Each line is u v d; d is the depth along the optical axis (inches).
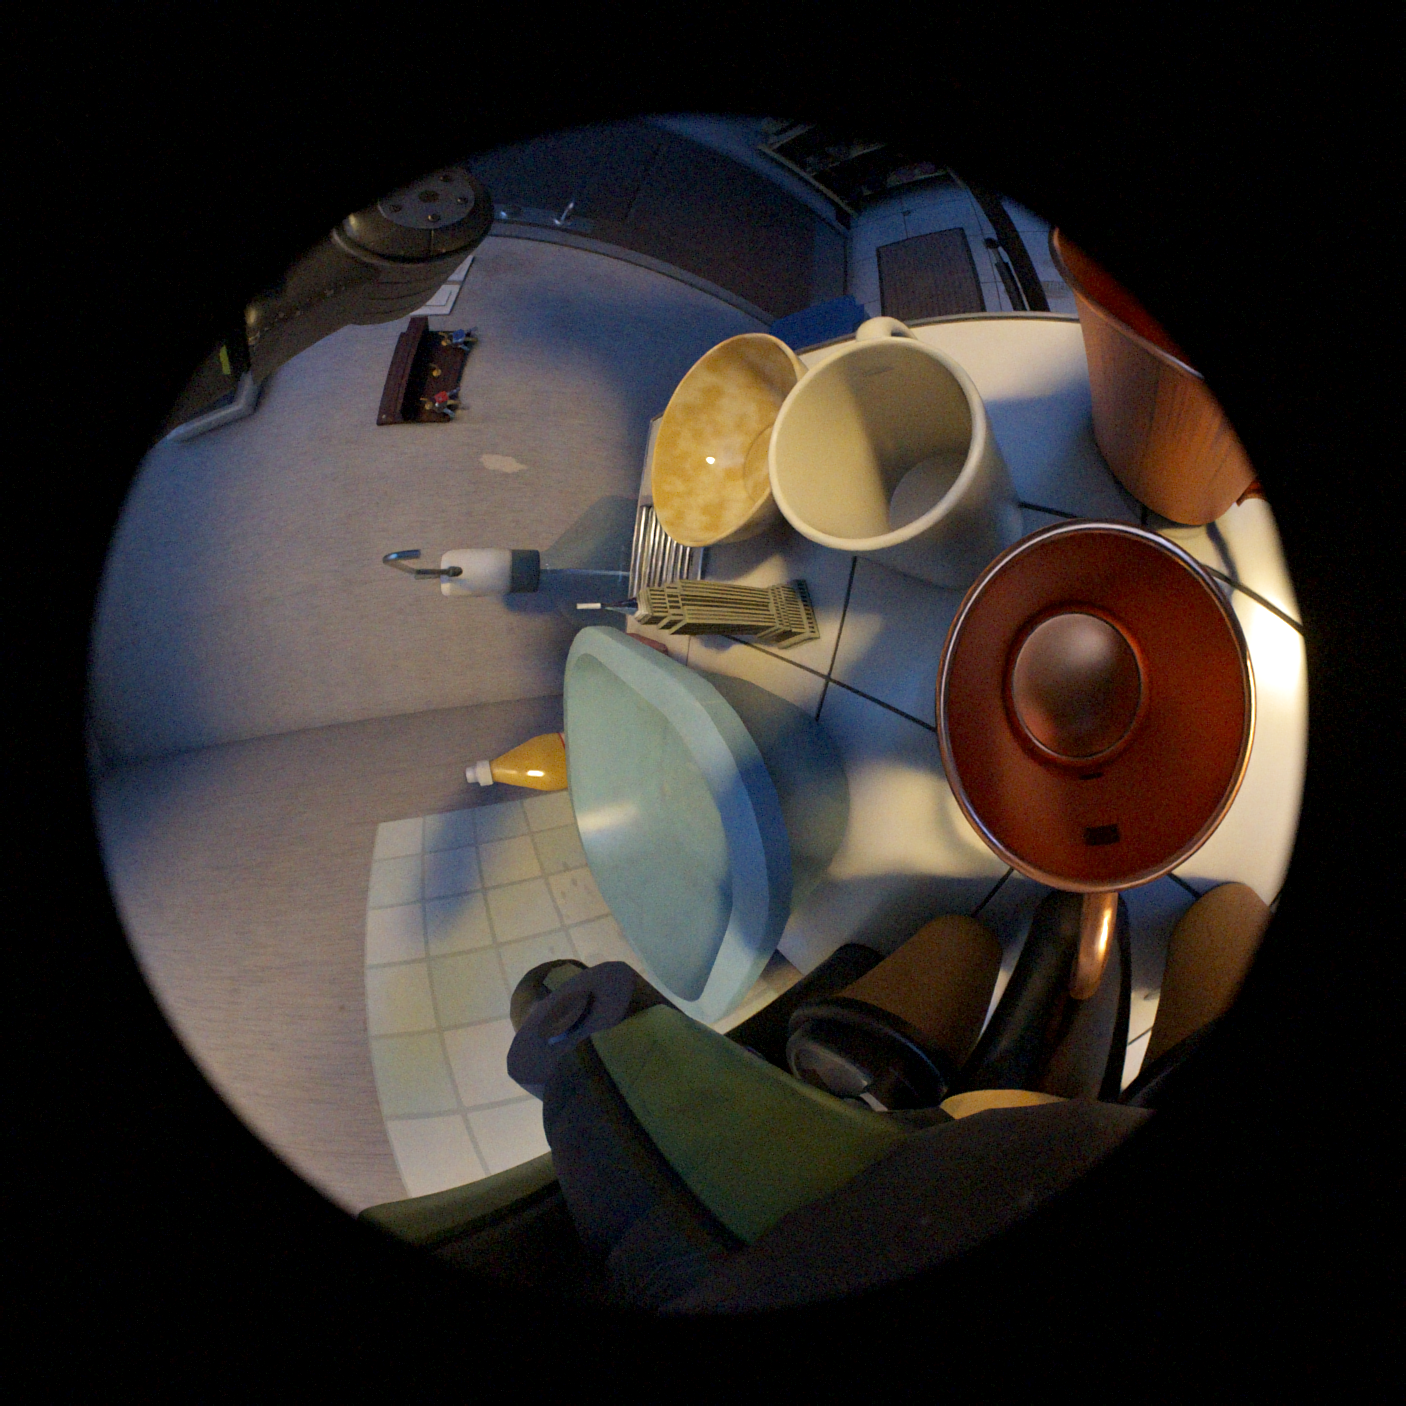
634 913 10.73
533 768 14.81
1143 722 2.60
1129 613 2.32
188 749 9.56
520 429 19.68
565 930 11.53
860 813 8.05
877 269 17.95
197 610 8.17
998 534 3.31
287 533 12.35
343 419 11.10
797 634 8.47
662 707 5.83
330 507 13.95
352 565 17.04
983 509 2.71
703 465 9.23
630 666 6.71
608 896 11.32
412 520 18.55
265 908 6.33
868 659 7.43
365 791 15.15
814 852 6.83
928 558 3.58
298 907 7.47
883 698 7.25
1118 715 3.07
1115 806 2.18
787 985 10.42
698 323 20.66
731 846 4.71
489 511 21.71
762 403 7.30
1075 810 2.67
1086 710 3.59
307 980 5.25
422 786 17.01
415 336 9.55
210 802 8.11
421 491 17.92
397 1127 2.76
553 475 23.03
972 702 3.37
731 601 7.45
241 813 9.23
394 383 10.95
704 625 7.05
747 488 9.14
